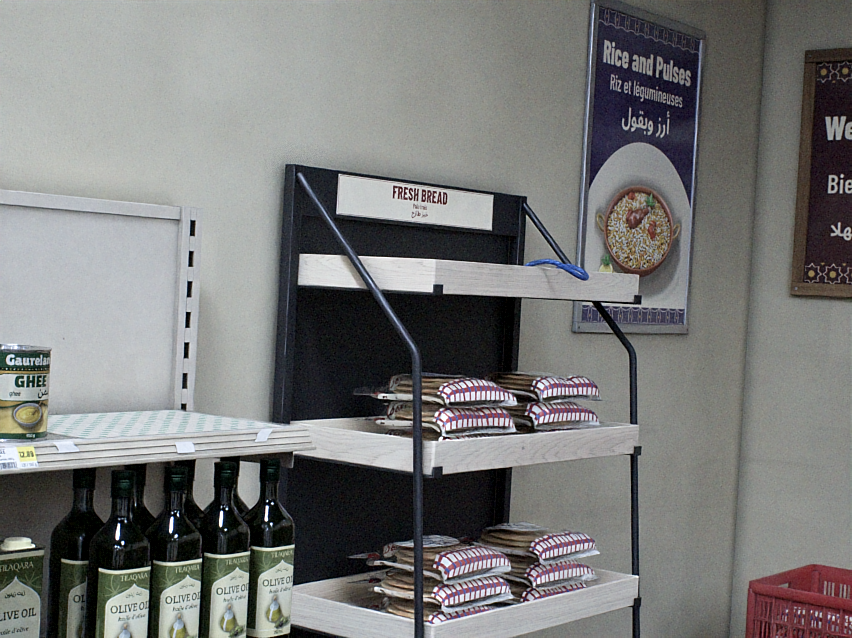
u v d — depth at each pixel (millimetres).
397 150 3007
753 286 4276
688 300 3974
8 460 1874
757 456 4261
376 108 2949
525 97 3349
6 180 2280
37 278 2260
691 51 3919
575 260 3549
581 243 3544
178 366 2481
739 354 4252
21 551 1869
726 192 4133
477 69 3202
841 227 4110
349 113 2887
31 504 2275
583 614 2925
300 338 2796
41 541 2294
